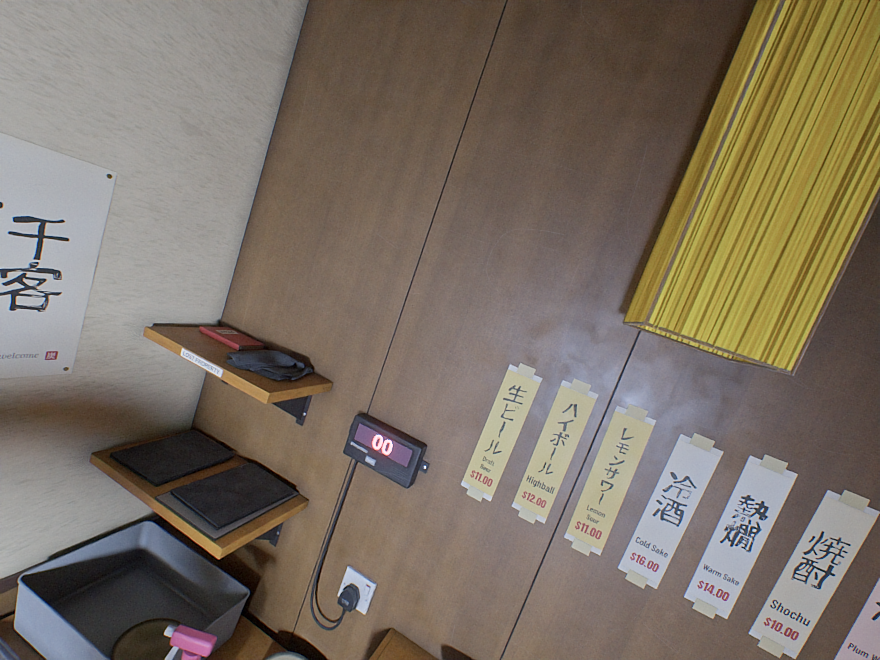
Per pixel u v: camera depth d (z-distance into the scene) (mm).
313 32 1065
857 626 699
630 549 820
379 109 1002
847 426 701
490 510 919
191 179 970
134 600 1074
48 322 822
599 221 833
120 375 990
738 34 747
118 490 1098
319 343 1071
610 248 826
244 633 1092
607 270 829
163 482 957
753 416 747
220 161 1017
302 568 1100
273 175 1116
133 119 826
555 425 867
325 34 1053
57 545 1005
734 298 515
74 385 908
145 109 838
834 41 479
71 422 930
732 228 514
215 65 925
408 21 972
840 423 704
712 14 761
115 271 898
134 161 854
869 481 692
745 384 751
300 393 947
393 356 998
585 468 848
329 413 1064
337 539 1060
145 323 998
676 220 616
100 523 1086
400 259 988
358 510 1037
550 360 870
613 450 829
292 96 1091
